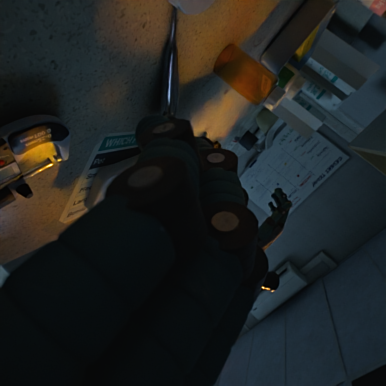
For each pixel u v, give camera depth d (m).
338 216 2.863
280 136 2.891
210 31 0.275
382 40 0.666
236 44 0.354
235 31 0.323
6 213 0.222
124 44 0.191
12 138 0.152
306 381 2.074
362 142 0.849
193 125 0.461
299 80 0.585
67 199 0.290
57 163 0.229
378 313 1.994
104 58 0.185
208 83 0.375
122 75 0.214
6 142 0.147
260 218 3.184
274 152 2.950
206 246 0.052
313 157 2.815
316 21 0.445
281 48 0.462
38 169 0.193
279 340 2.799
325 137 2.730
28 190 0.181
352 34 0.686
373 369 1.692
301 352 2.370
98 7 0.154
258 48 0.440
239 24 0.318
